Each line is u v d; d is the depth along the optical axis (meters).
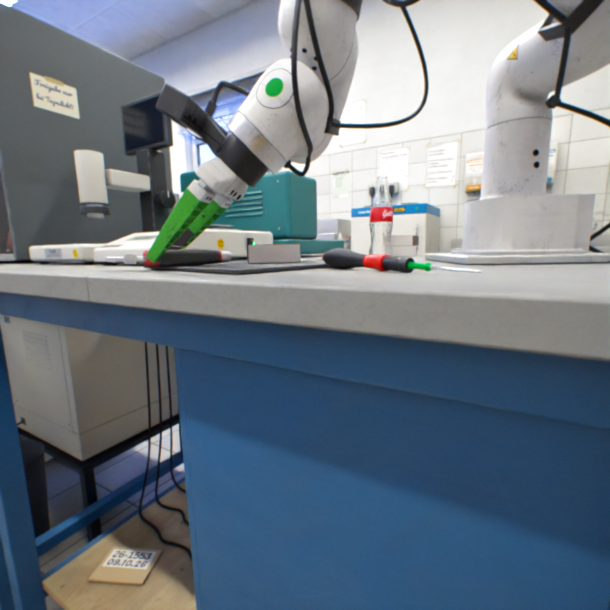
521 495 0.235
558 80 0.385
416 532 0.278
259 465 0.354
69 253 0.689
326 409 0.303
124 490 1.127
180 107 0.359
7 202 0.801
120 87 0.999
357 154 2.803
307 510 0.331
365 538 0.303
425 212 2.184
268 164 0.399
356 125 0.443
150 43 3.642
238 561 0.394
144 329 0.391
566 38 0.366
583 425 0.211
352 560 0.313
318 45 0.371
